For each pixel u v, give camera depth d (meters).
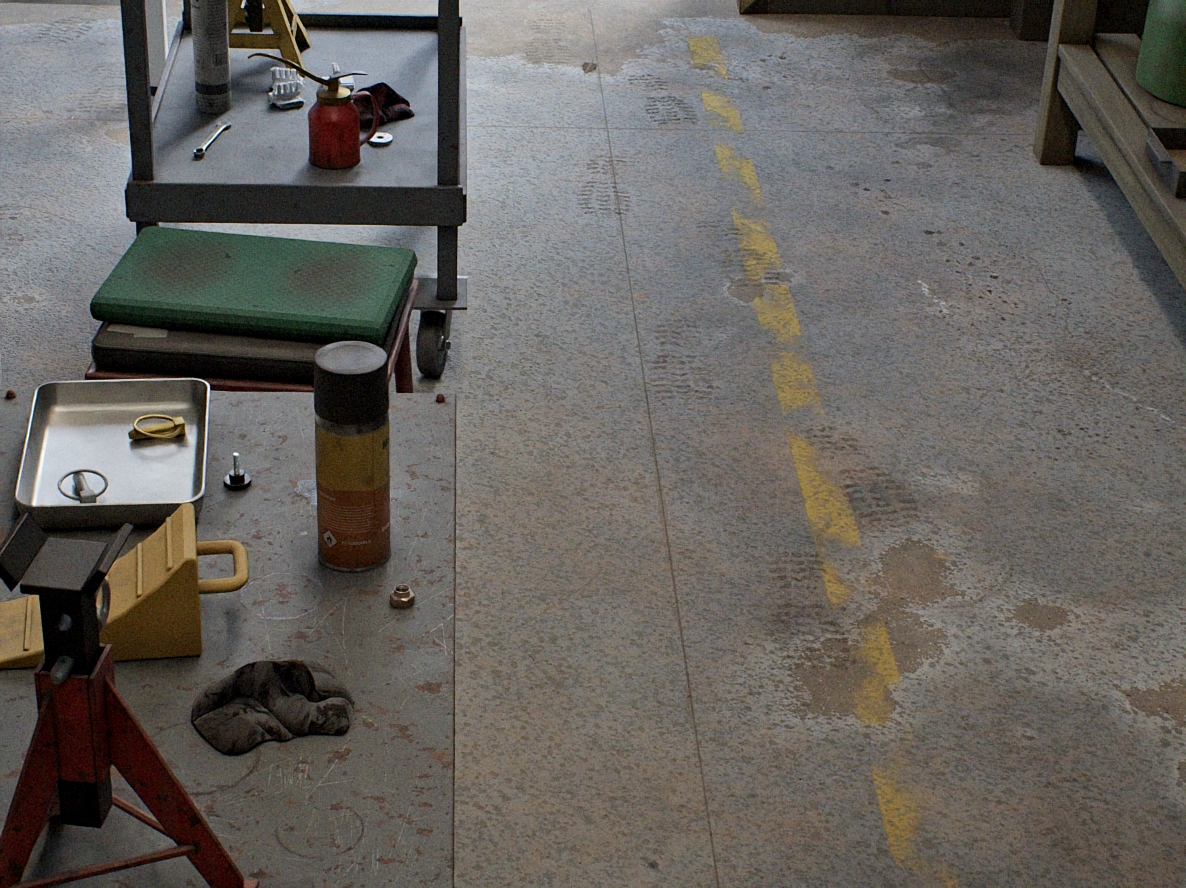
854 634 2.902
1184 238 3.438
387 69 3.753
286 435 2.242
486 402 3.400
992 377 3.530
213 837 1.623
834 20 4.961
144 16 3.165
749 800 2.602
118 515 2.067
